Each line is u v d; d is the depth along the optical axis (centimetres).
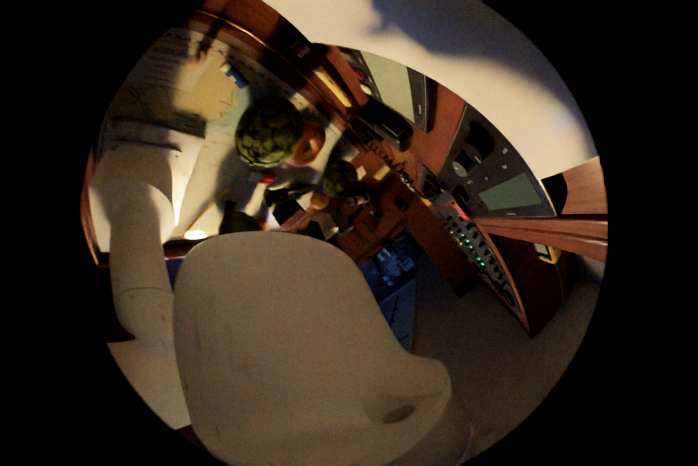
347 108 29.2
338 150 40.9
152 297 5.5
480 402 12.4
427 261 211.4
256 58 11.3
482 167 10.0
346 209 83.9
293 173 37.3
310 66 17.0
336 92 23.2
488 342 30.7
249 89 14.9
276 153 17.0
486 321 40.2
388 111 21.3
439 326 64.4
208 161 19.3
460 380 25.8
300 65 16.0
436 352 48.3
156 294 6.1
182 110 9.9
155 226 9.2
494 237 23.0
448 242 74.6
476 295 60.3
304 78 18.5
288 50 12.6
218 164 21.3
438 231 76.8
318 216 64.5
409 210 82.7
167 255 21.3
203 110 12.5
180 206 18.9
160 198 9.9
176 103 8.3
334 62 16.7
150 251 7.3
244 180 28.5
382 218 88.9
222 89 12.1
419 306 104.4
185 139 12.6
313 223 8.2
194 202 22.4
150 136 7.4
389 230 87.6
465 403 15.9
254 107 14.4
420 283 151.0
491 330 34.0
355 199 72.0
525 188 6.0
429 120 12.9
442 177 21.5
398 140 21.9
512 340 21.9
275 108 14.3
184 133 11.8
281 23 7.8
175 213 18.7
